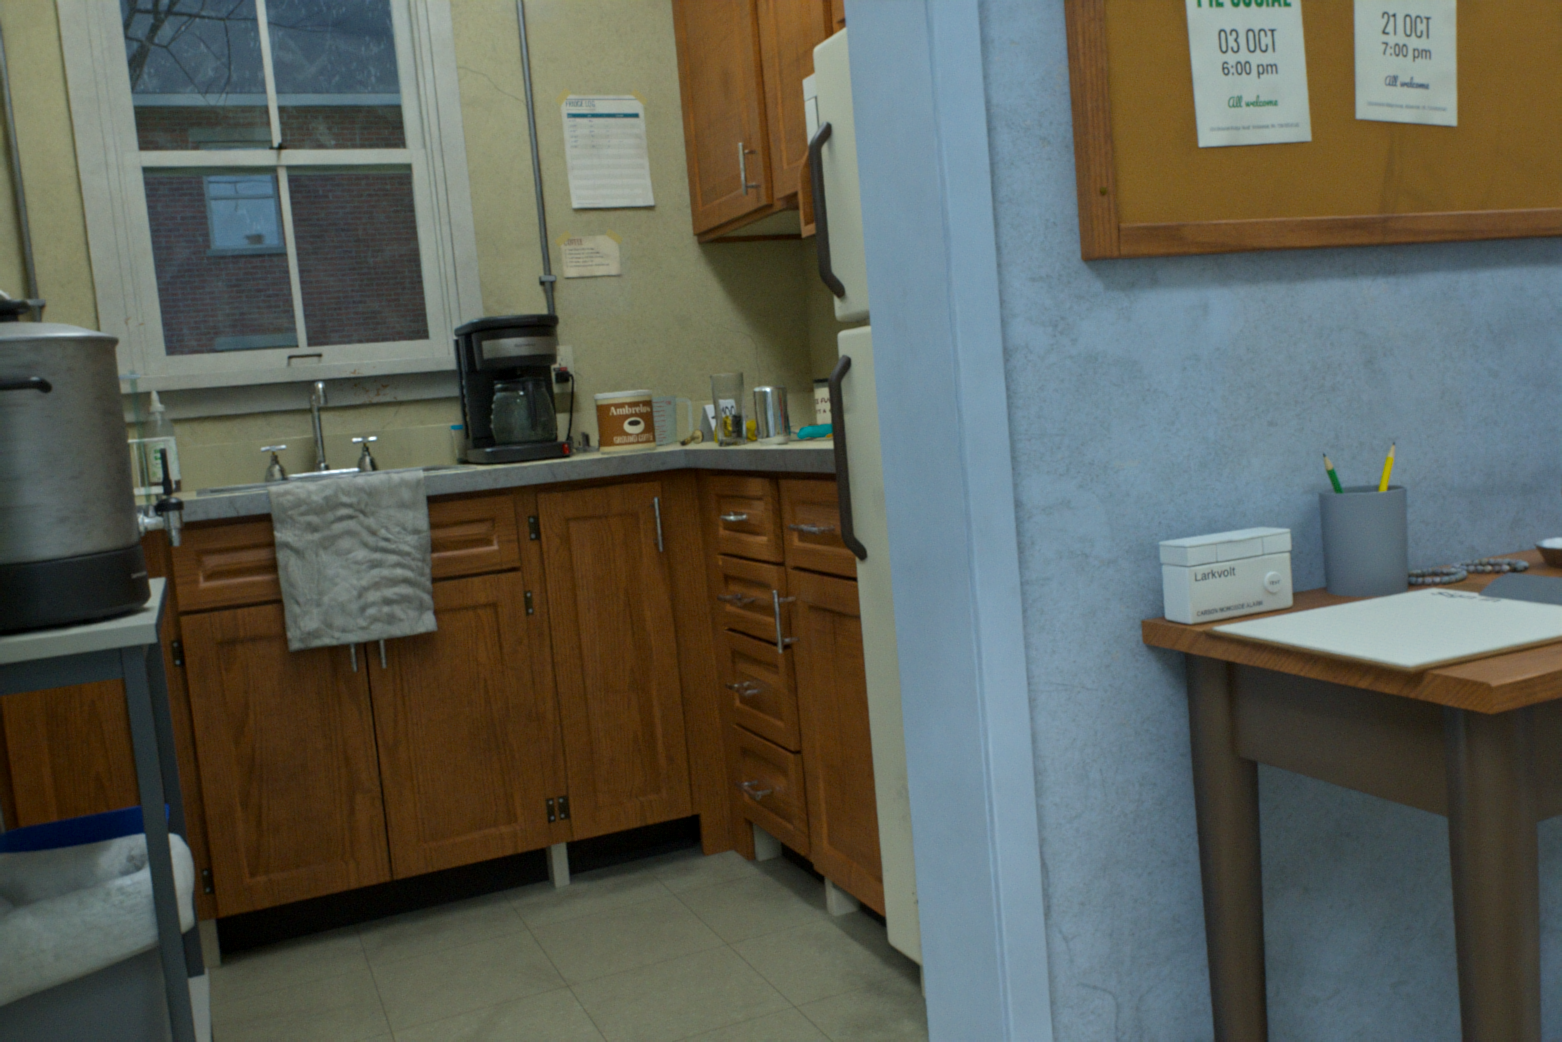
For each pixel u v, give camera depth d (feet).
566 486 9.253
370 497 8.586
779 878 9.216
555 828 9.336
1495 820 3.193
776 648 8.483
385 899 9.135
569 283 11.062
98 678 5.270
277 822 8.541
